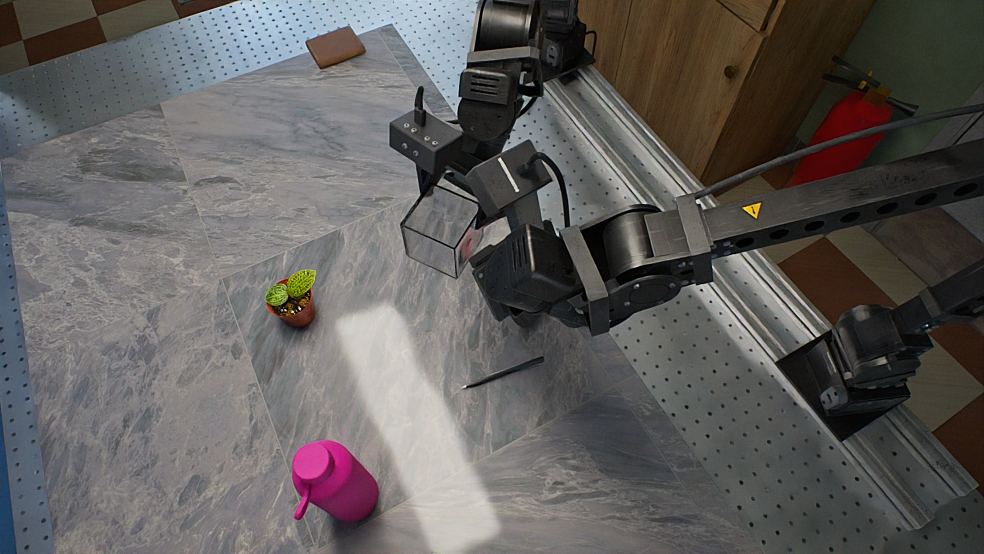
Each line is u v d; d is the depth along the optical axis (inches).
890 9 60.88
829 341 33.76
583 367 37.09
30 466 34.42
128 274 40.96
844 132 63.55
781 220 18.70
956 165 17.60
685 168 43.75
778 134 75.50
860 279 72.11
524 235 20.12
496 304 25.08
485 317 38.95
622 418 35.41
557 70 48.67
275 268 41.07
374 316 39.08
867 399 31.77
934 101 61.16
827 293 71.17
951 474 32.46
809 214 18.48
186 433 35.25
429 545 31.99
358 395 36.33
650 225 19.60
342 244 42.03
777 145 78.24
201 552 31.94
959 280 25.29
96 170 45.80
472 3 55.86
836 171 67.67
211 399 36.31
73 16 99.80
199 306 39.61
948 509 32.66
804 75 66.25
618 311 20.79
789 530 32.21
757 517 32.56
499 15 25.74
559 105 48.20
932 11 57.51
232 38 53.68
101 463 34.41
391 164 45.77
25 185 45.12
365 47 52.77
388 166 45.67
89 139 47.47
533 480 33.65
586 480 33.62
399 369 37.16
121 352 37.97
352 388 36.56
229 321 39.02
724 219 19.40
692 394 36.17
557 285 20.05
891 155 68.08
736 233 19.03
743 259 40.54
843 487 33.57
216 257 41.59
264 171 45.55
